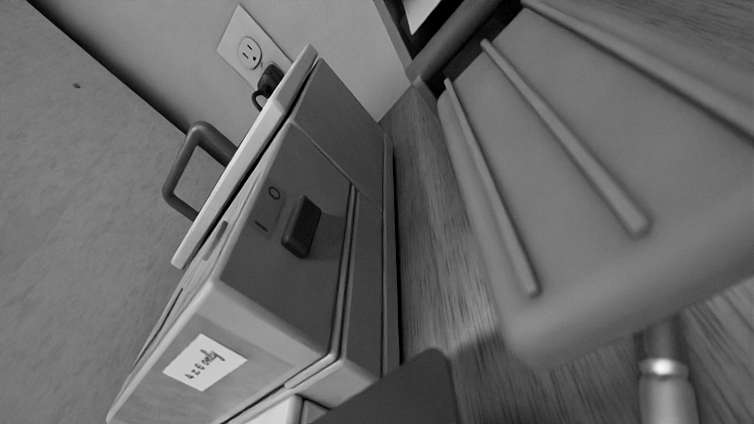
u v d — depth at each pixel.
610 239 0.052
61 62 0.335
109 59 0.407
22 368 0.212
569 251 0.056
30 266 0.241
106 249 0.292
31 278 0.238
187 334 0.121
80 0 0.364
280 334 0.119
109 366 0.254
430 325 0.170
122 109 0.372
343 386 0.145
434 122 0.292
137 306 0.292
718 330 0.081
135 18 0.377
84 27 0.383
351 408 0.090
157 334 0.165
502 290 0.064
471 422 0.125
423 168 0.264
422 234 0.218
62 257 0.261
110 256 0.292
